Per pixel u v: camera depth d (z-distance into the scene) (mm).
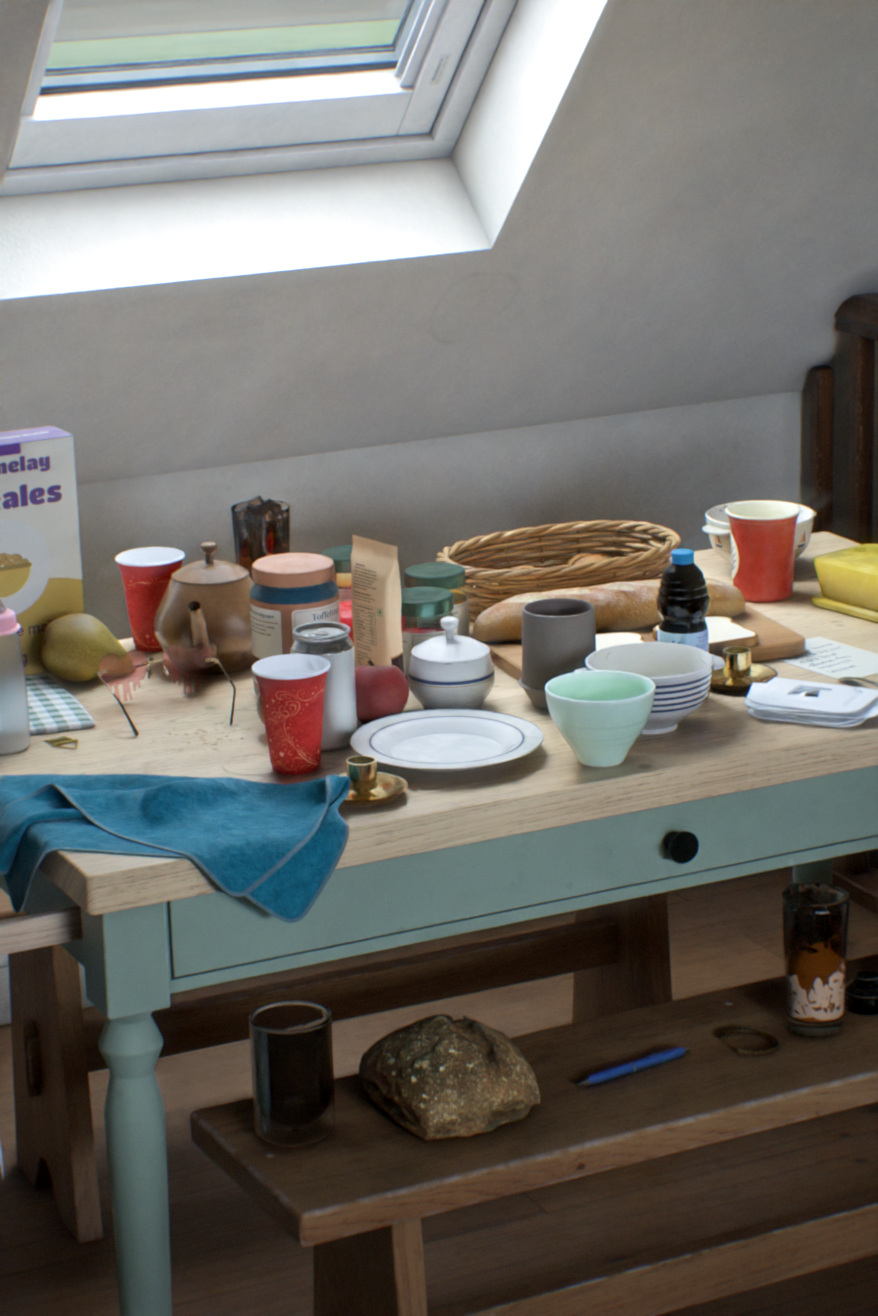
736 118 4137
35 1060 3861
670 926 4793
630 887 3222
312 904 2996
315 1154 3006
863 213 4456
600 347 4520
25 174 3983
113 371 4136
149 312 4048
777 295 4569
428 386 4446
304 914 2994
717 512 3925
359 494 4545
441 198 4222
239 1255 3782
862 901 4846
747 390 4782
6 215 3986
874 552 3734
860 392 4682
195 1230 3849
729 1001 3343
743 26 3965
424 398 4470
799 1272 3333
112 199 4052
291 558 3422
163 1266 3068
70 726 3334
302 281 4109
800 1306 3622
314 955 3073
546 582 3656
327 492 4521
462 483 4616
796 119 4189
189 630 3491
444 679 3327
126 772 3194
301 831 2991
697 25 3929
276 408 4355
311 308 4171
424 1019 3106
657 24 3898
